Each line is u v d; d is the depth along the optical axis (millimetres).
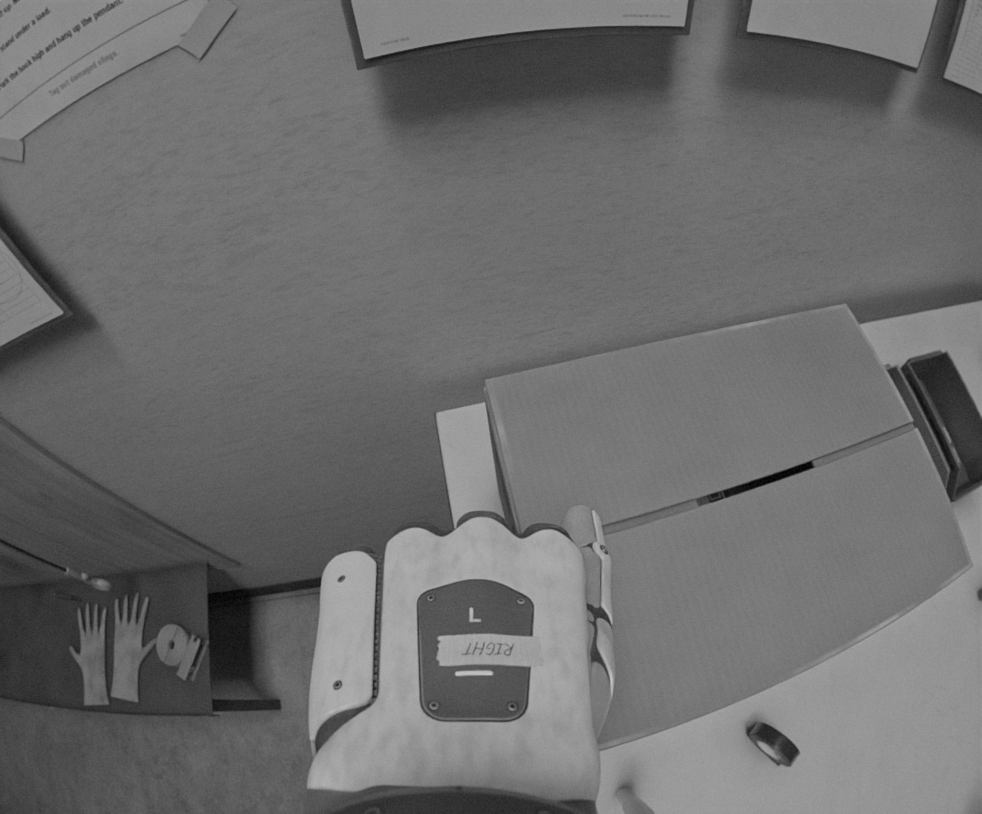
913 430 323
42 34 175
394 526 1072
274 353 524
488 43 261
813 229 505
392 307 506
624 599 292
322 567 1251
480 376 647
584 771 81
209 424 608
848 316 380
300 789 1132
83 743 1158
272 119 305
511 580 128
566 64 314
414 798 55
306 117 312
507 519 461
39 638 946
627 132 373
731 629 276
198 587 1011
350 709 94
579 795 77
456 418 614
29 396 461
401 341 555
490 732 87
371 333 533
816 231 508
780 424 337
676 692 262
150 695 889
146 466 660
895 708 392
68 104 230
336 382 594
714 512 312
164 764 1150
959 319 631
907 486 302
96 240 336
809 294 621
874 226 509
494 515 153
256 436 657
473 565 132
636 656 275
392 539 142
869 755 374
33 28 166
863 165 420
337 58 280
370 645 108
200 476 719
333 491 858
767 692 432
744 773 395
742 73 328
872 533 290
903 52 255
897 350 611
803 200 462
